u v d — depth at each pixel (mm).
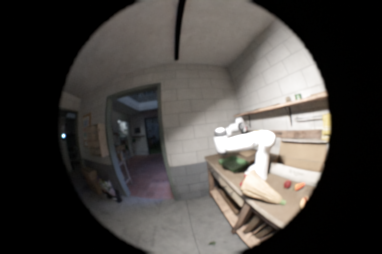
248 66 969
